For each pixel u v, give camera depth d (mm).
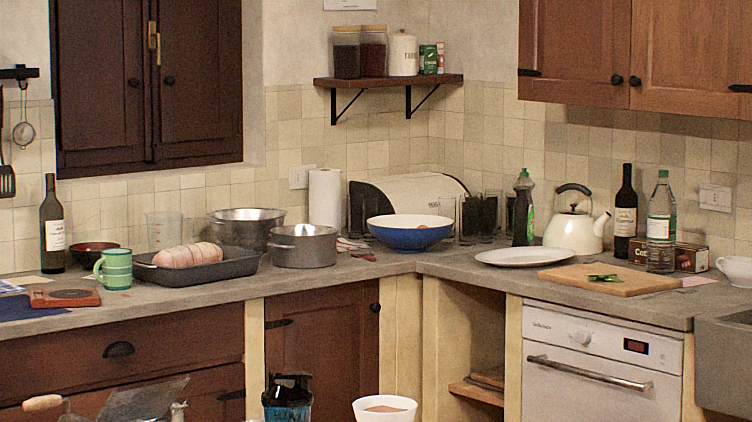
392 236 4973
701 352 4094
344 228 5519
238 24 5288
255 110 5293
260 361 4609
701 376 4104
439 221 5179
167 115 5105
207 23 5174
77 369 4202
